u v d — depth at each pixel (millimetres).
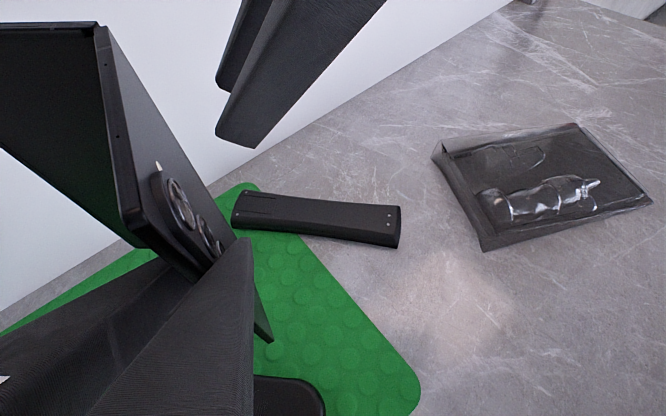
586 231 383
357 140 499
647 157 433
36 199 339
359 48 492
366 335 337
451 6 567
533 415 291
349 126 518
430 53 606
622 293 341
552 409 292
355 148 490
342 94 534
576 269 359
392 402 302
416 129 500
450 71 571
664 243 366
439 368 318
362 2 60
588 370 306
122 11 285
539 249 376
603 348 315
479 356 320
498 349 322
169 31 318
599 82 521
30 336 59
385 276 375
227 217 436
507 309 342
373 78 557
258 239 413
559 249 374
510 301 347
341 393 310
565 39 592
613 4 1440
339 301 359
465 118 504
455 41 620
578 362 310
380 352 327
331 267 387
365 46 497
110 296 74
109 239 427
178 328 59
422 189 437
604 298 340
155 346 54
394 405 301
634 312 330
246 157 488
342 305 357
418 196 432
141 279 82
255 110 82
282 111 83
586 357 312
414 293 361
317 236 412
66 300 390
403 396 304
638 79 517
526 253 374
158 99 352
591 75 532
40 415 51
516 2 677
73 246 400
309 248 399
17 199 327
